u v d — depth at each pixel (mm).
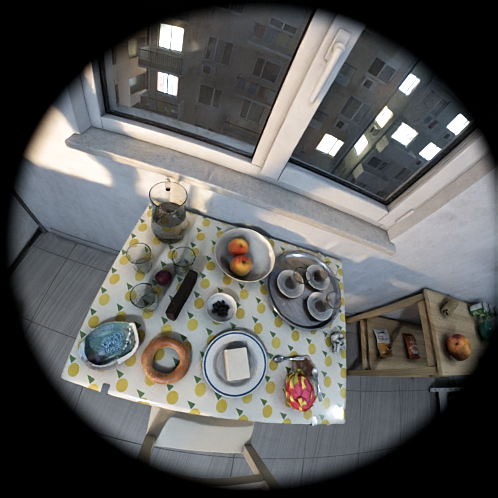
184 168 618
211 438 648
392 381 1474
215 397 504
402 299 1246
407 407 1386
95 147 547
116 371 457
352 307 1478
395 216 710
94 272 1198
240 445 662
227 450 640
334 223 717
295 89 448
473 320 1070
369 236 751
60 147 601
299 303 732
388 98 430
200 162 654
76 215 972
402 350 1426
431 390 1504
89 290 1136
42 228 1144
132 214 892
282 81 458
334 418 561
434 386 1568
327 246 880
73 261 1178
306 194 727
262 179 701
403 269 942
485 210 555
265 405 530
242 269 657
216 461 899
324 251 915
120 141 591
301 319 703
